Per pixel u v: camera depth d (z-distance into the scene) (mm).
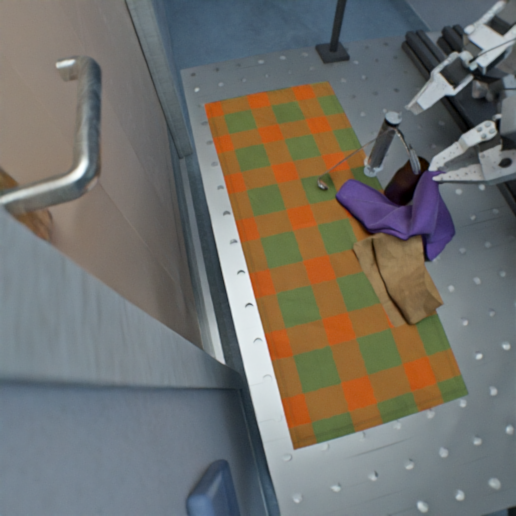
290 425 409
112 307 175
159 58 1027
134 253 480
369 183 542
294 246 504
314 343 448
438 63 603
